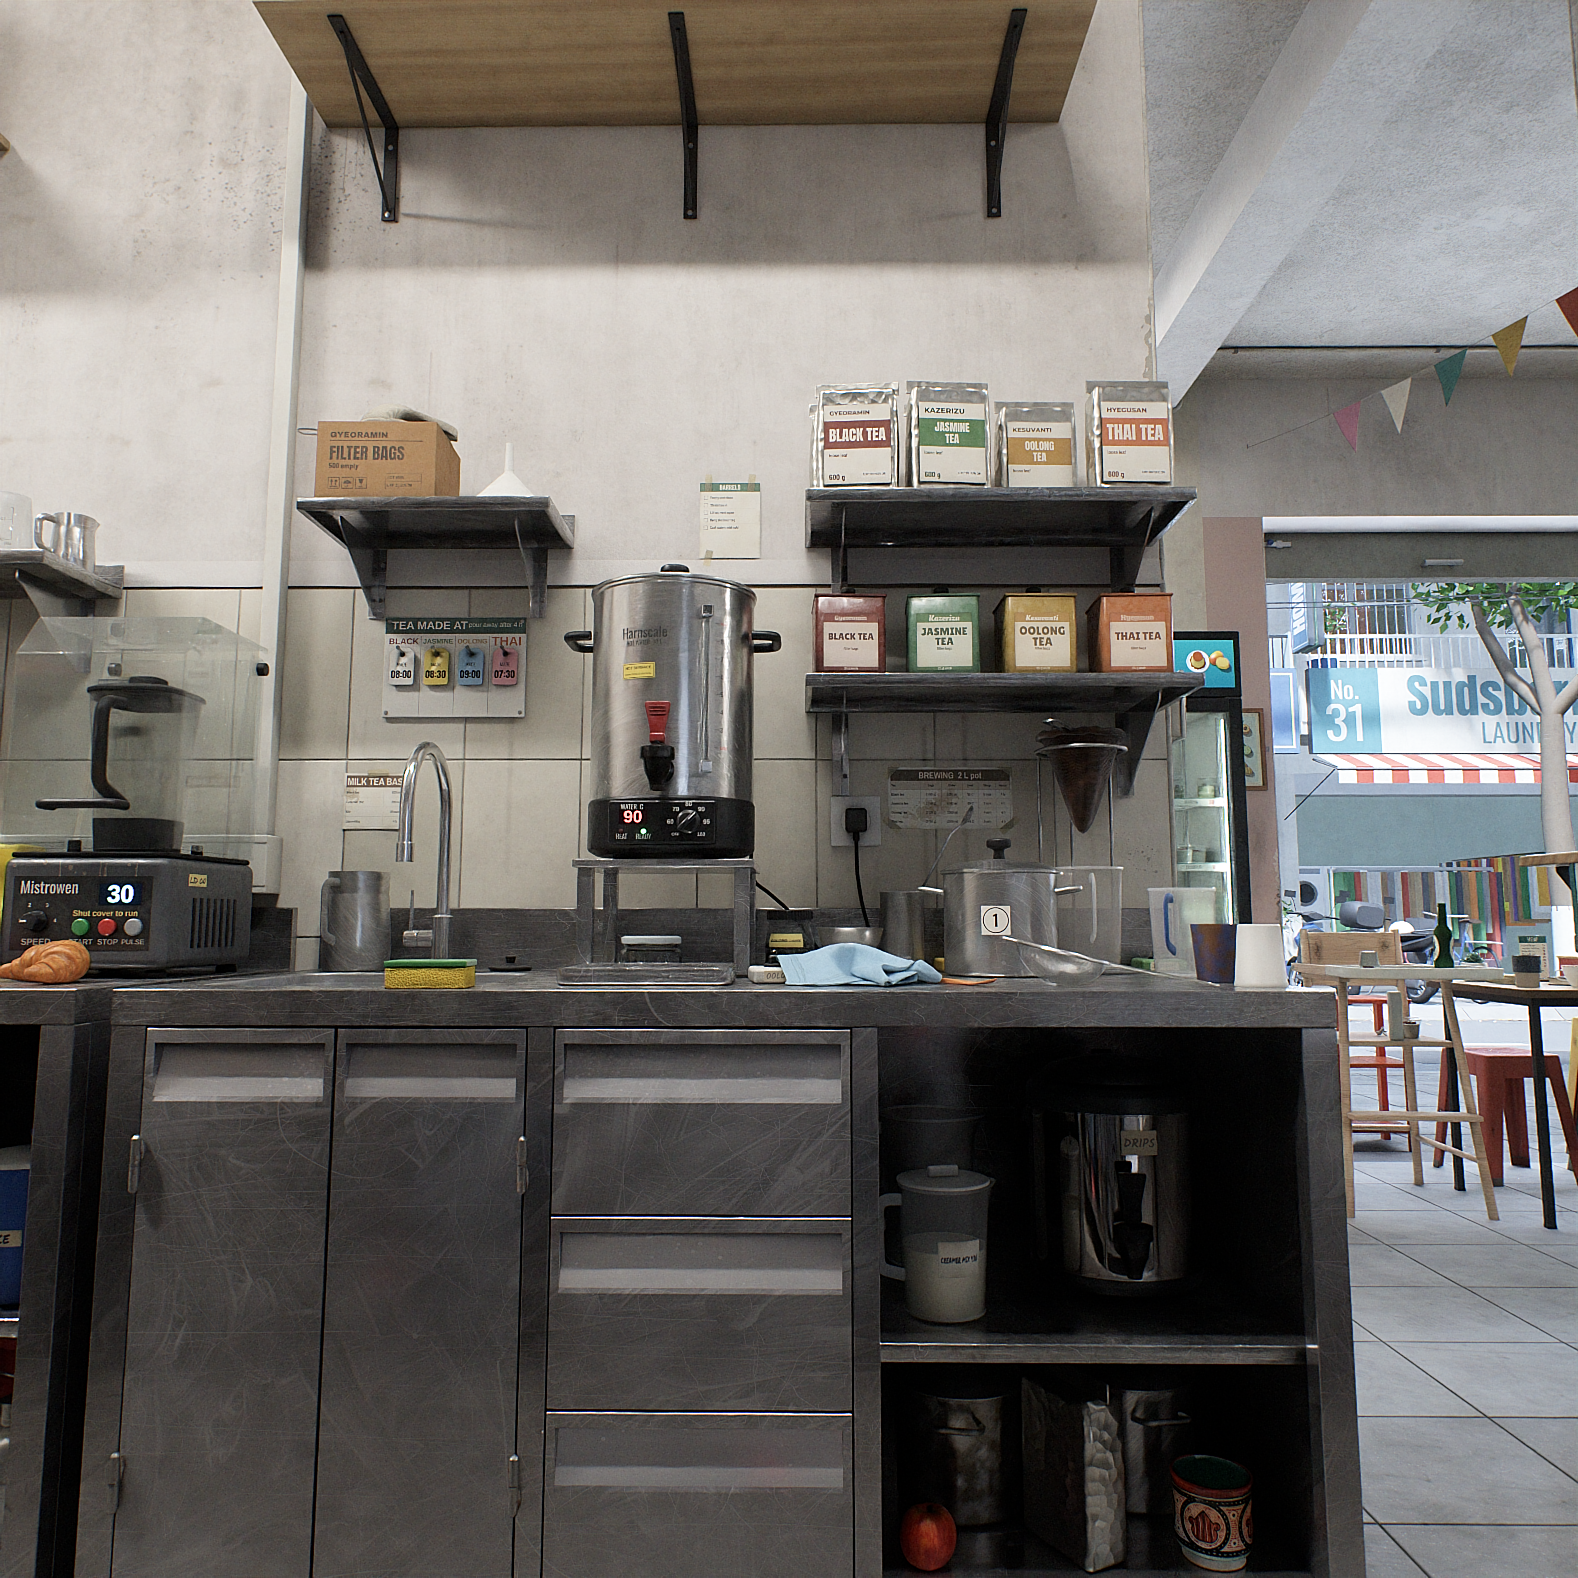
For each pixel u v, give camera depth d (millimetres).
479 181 2124
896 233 2102
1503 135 3414
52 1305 1315
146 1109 1335
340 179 2128
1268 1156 1474
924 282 2090
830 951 1490
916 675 1765
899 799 1977
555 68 1987
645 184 2119
